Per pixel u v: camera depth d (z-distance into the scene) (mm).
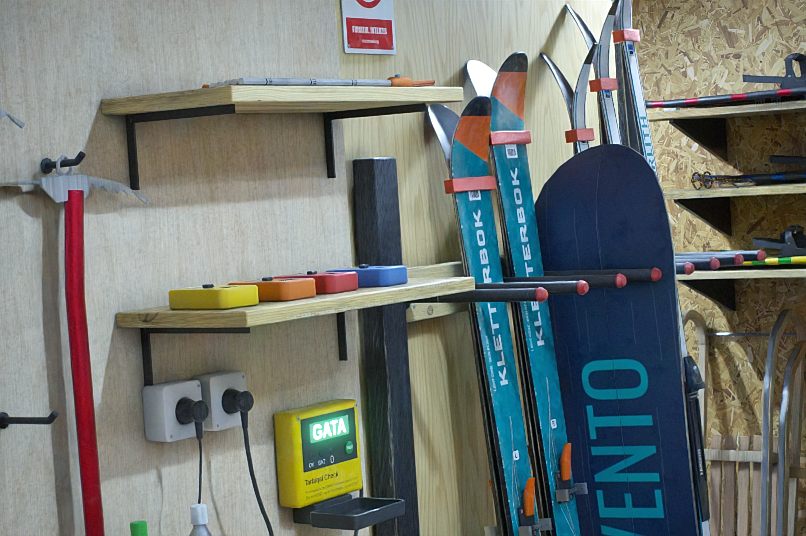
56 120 2393
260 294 2499
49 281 2376
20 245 2335
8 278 2317
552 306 3327
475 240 3135
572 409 3328
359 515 2699
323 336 2863
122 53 2500
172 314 2414
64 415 2393
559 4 3567
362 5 3012
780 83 5044
